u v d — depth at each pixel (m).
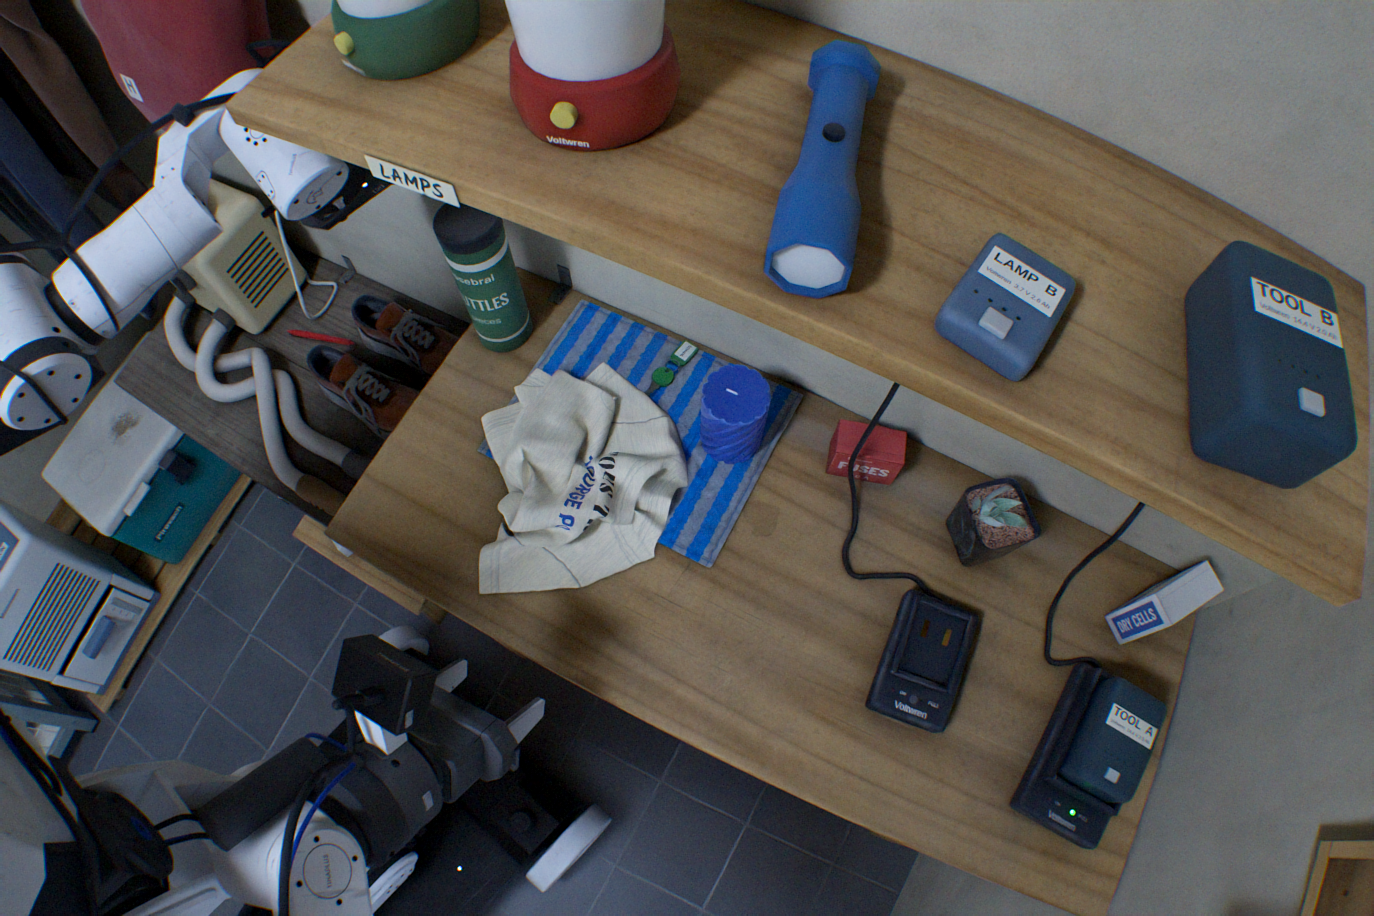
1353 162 0.330
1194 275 0.375
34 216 0.972
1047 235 0.381
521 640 0.753
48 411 0.439
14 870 0.280
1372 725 0.465
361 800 0.459
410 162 0.395
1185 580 0.676
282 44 0.518
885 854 1.416
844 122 0.363
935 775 0.702
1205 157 0.391
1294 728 0.565
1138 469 0.325
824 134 0.356
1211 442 0.309
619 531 0.796
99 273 0.448
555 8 0.313
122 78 0.630
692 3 0.460
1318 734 0.528
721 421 0.743
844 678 0.742
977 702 0.732
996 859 0.666
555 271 0.917
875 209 0.383
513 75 0.371
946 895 1.163
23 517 1.205
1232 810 0.596
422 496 0.814
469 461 0.832
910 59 0.441
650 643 0.755
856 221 0.340
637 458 0.802
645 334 0.897
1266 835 0.530
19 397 0.402
